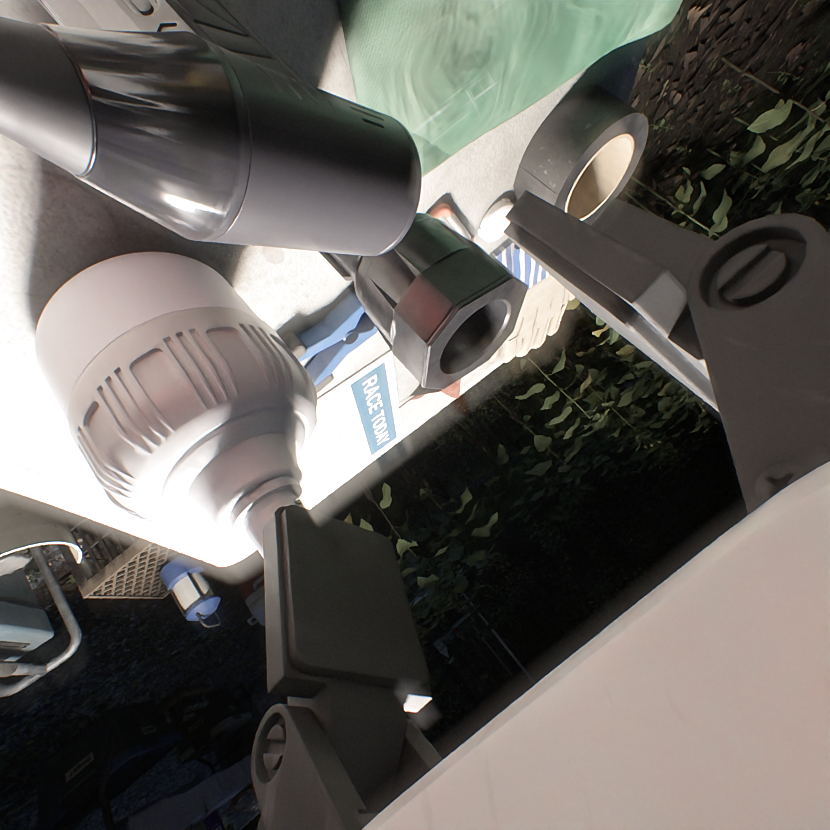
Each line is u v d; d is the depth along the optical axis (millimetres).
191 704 3553
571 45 367
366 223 161
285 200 136
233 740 4740
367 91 300
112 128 110
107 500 428
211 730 3839
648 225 73
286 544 104
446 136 357
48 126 107
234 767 3324
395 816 50
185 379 233
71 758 2830
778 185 2511
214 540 595
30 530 860
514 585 14298
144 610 2333
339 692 87
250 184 127
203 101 116
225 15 182
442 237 219
